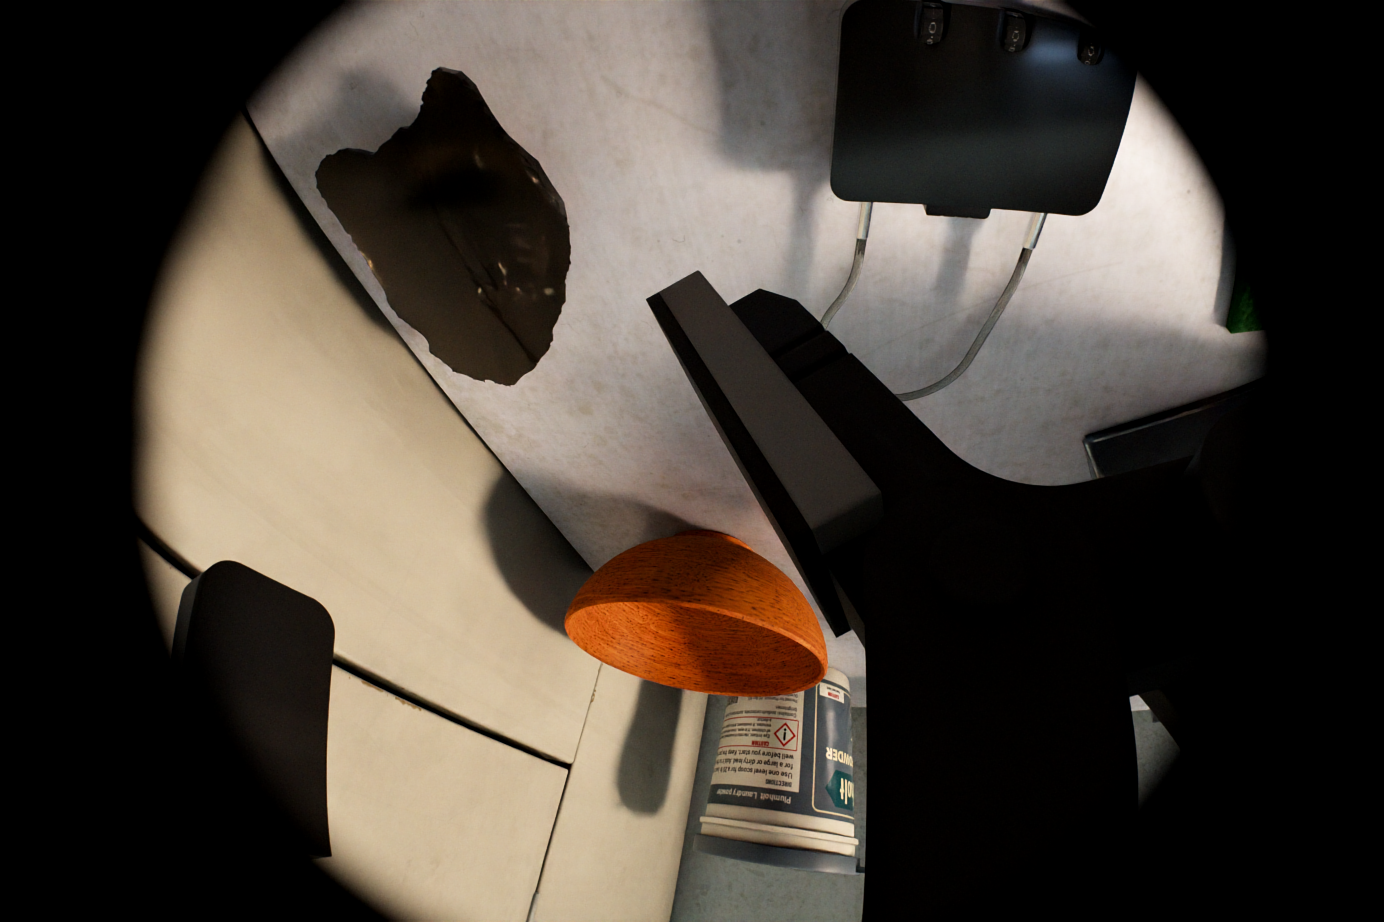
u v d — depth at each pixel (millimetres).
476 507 217
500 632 227
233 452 123
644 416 186
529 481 235
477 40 100
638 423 190
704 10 91
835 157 98
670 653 274
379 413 172
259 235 129
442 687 191
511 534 239
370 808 151
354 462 161
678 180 119
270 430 134
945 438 168
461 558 207
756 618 180
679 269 138
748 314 53
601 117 110
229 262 121
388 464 175
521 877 220
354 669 166
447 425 203
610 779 313
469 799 196
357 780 149
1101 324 126
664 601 180
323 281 151
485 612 218
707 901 393
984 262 120
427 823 173
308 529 144
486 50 101
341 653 151
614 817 313
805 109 102
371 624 163
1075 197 93
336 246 149
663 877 380
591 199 126
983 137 89
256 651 57
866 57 83
